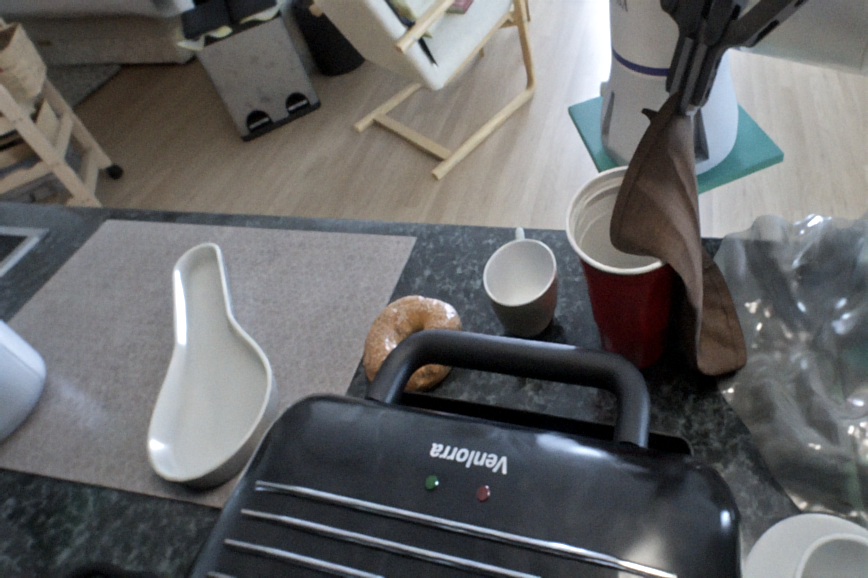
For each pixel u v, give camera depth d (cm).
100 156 238.2
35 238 62.4
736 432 38.4
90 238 61.4
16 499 41.8
